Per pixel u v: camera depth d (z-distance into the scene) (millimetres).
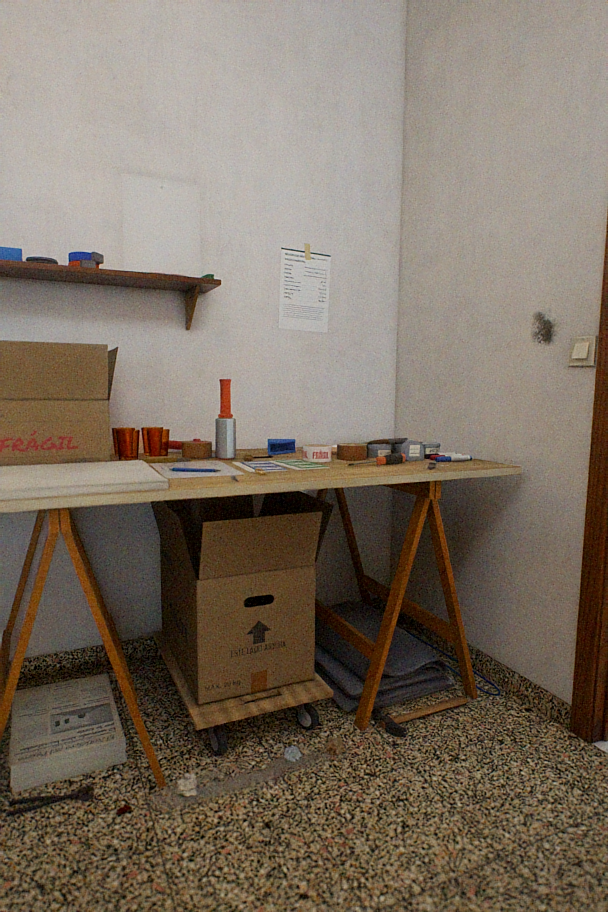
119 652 1635
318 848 1234
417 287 2253
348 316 2288
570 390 1626
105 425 1602
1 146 1724
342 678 1812
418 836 1270
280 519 1523
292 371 2213
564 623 1679
